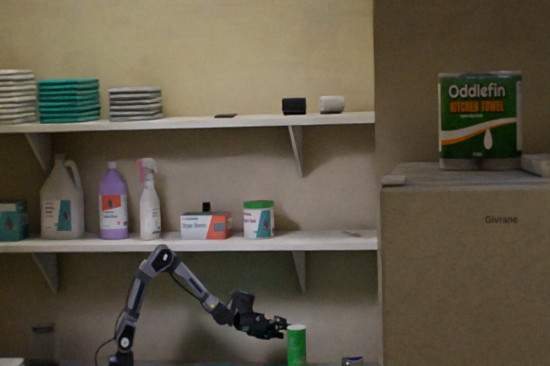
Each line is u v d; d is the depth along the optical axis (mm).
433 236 2863
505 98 3111
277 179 4353
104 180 4286
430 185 2881
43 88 4209
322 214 4332
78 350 4559
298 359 4023
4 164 4553
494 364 2861
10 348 4613
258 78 4334
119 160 4463
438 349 2884
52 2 4460
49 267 4458
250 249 4086
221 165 4389
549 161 2922
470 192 2837
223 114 4282
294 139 4133
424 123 3489
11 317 4601
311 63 4292
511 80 3110
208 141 4390
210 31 4354
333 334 4362
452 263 2860
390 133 3510
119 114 4162
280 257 4375
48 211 4357
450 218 2851
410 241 2875
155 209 4250
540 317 2830
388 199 2876
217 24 4346
